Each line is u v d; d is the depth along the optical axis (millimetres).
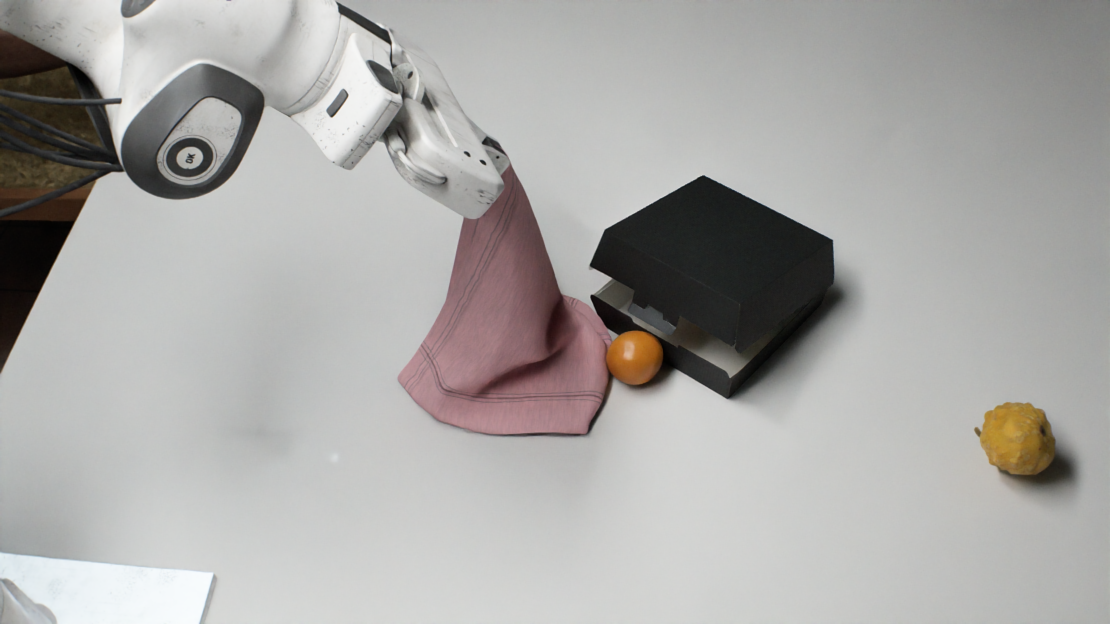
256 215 1376
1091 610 985
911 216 1318
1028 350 1182
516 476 1117
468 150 923
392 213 1365
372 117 852
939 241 1290
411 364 1180
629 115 1459
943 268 1263
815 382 1171
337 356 1226
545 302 1133
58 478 1138
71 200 2036
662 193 1362
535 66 1535
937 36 1542
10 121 813
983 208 1321
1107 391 1141
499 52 1561
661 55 1538
